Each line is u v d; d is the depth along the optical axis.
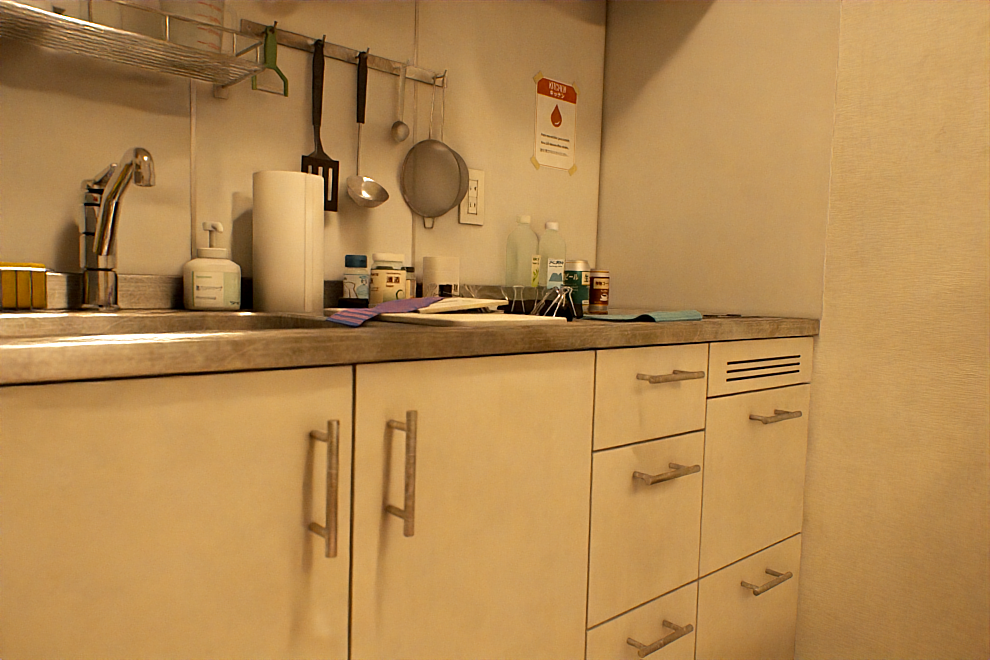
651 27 1.782
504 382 0.916
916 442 1.383
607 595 1.094
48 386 0.577
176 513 0.652
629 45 1.832
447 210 1.517
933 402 1.359
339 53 1.366
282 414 0.714
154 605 0.645
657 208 1.783
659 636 1.198
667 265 1.767
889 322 1.411
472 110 1.600
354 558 0.783
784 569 1.495
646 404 1.128
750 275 1.611
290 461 0.723
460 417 0.870
